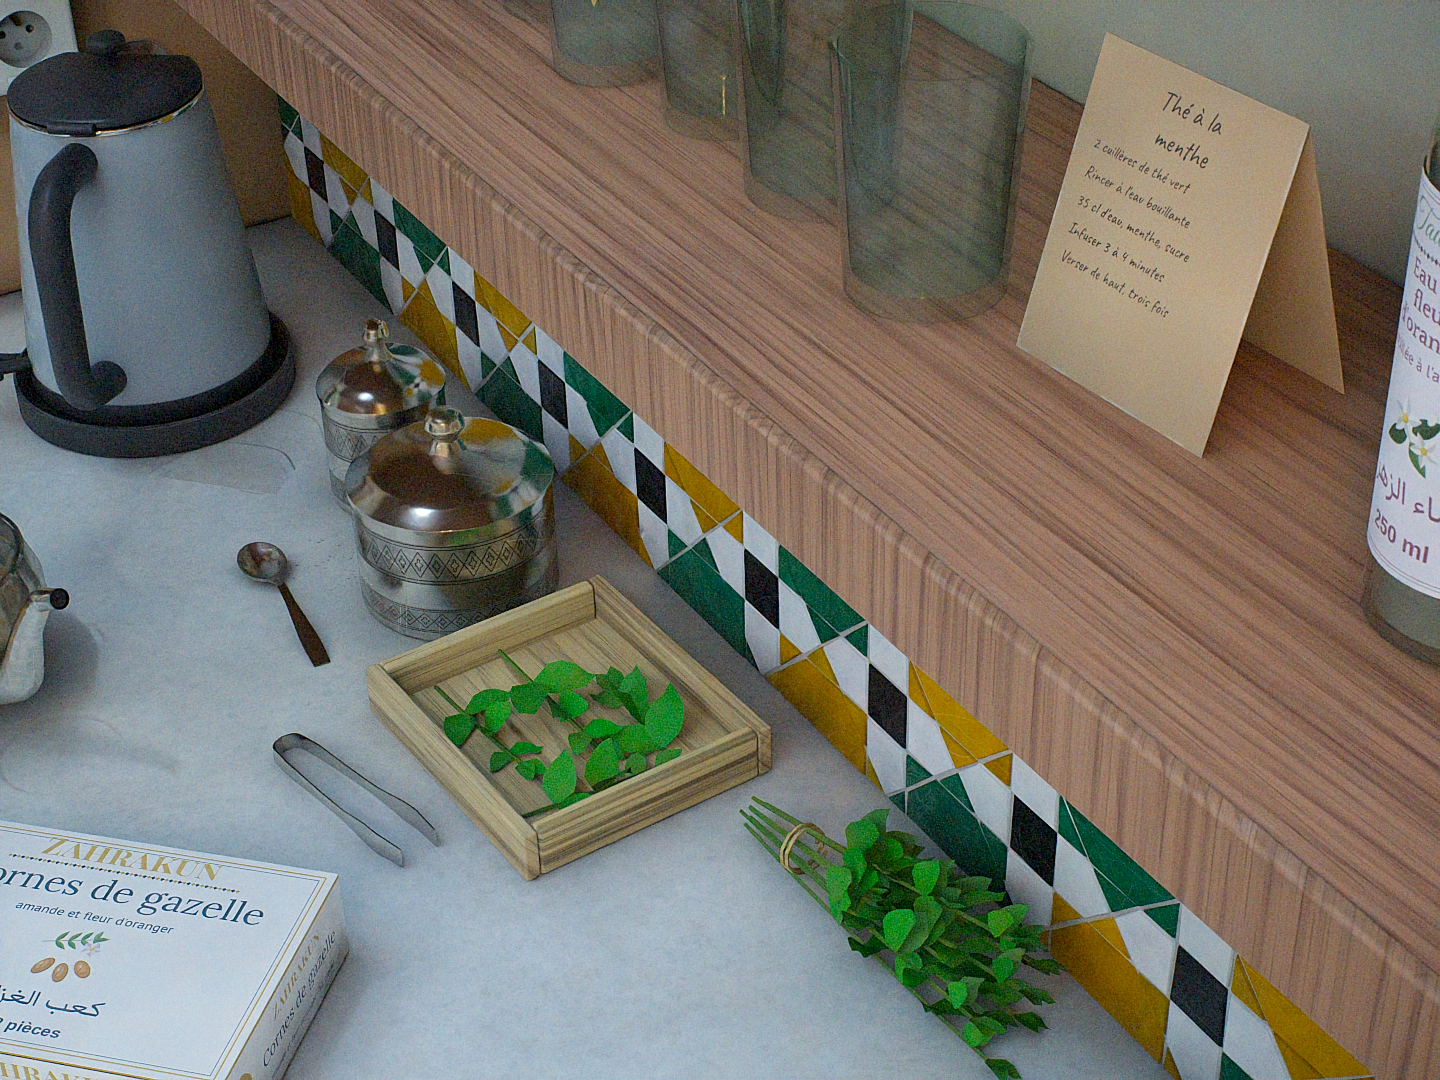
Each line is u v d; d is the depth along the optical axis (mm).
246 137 1783
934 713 1202
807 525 755
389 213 1652
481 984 1174
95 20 1681
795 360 800
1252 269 724
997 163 914
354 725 1339
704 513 1363
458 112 963
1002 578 698
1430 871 594
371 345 1465
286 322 1706
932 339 809
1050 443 755
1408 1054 572
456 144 940
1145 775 633
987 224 874
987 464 746
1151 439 755
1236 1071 1064
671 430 820
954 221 877
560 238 874
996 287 837
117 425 1567
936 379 788
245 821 1276
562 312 869
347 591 1441
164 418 1565
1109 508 725
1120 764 642
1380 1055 582
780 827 1235
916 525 721
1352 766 626
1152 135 750
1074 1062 1123
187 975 1112
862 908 1191
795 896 1218
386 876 1238
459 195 919
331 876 1163
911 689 1215
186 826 1274
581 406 1467
